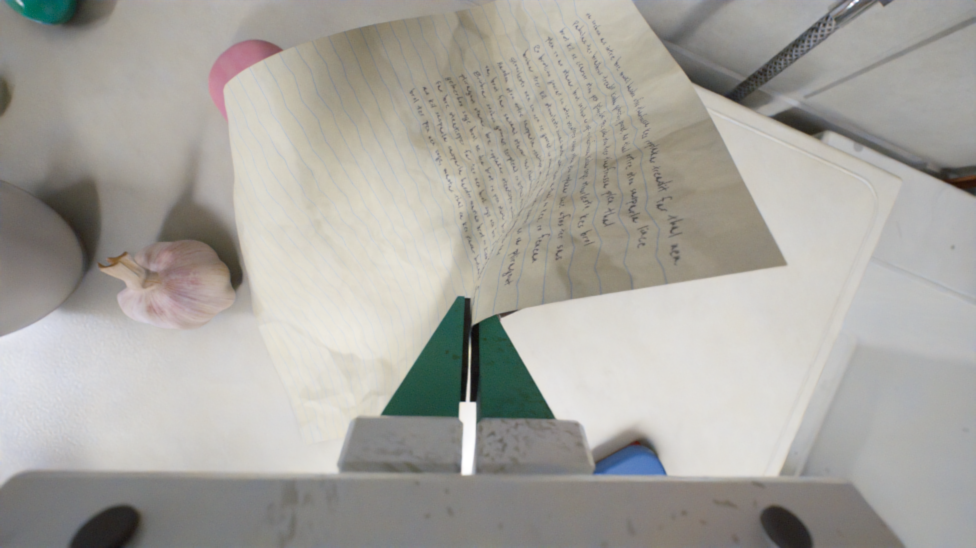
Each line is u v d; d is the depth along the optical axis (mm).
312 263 196
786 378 269
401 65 171
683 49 399
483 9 185
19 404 229
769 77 249
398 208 193
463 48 182
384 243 202
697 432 267
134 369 232
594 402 259
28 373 228
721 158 96
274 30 222
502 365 90
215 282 206
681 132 111
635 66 156
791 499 54
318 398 235
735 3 320
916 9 272
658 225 91
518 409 79
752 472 273
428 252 195
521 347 251
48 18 202
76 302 226
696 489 54
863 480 645
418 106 176
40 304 191
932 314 465
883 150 436
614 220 100
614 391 259
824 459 711
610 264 90
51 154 218
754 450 272
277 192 169
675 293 256
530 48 187
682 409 264
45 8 199
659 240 88
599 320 254
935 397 595
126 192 223
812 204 259
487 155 191
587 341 254
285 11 222
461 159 189
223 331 235
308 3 222
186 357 234
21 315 186
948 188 380
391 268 206
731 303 260
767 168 254
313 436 237
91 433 234
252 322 236
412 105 176
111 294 228
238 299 234
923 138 394
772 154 253
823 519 52
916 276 386
